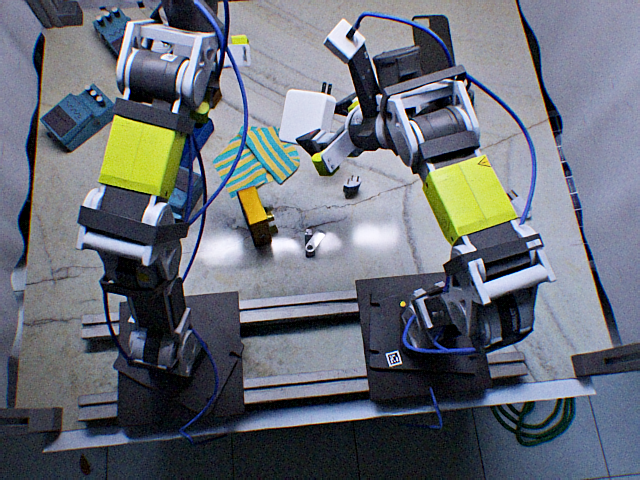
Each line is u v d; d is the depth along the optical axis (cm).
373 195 102.8
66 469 166.9
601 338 94.3
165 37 55.3
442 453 169.9
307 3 117.8
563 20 103.7
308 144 71.8
